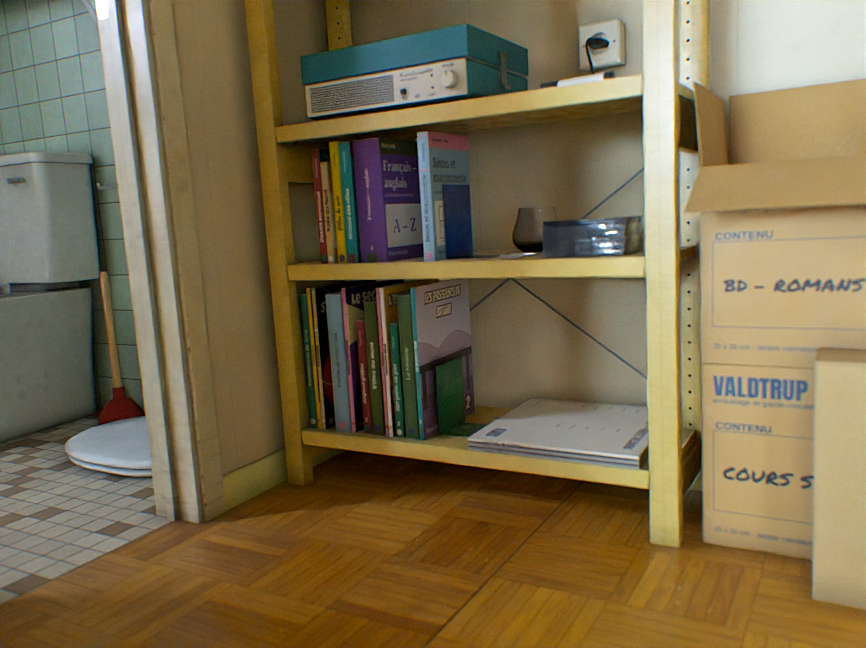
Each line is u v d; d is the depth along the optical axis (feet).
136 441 6.084
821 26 4.237
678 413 3.911
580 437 4.427
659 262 3.809
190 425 4.623
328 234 4.909
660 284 3.824
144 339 4.691
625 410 4.950
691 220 4.530
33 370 7.070
